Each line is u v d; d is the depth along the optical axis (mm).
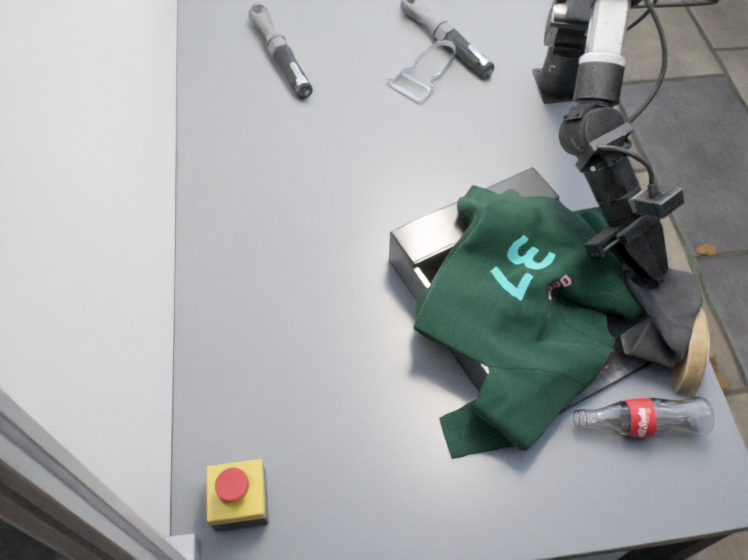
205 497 920
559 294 1008
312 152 1235
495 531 901
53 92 645
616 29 910
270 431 967
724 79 2485
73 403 610
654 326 986
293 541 892
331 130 1263
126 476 740
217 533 897
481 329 965
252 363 1020
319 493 923
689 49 2565
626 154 869
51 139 628
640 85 2463
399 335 1046
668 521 909
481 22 1418
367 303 1074
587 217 1079
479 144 1247
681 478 938
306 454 950
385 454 951
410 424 973
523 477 937
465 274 998
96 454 654
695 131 2351
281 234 1142
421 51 1373
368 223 1155
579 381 957
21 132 560
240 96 1305
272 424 972
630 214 939
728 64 2527
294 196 1183
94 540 535
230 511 858
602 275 992
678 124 2367
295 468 940
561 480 935
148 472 827
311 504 916
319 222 1155
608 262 995
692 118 2383
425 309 967
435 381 1007
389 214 1165
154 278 963
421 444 959
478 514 911
